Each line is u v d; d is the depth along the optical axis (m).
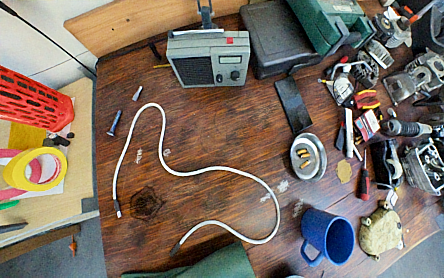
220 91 0.380
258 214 0.317
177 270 0.270
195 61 0.291
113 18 0.324
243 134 0.356
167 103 0.368
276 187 0.331
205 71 0.323
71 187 0.347
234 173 0.335
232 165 0.339
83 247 1.024
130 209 0.309
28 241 0.726
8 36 0.275
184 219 0.309
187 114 0.363
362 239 0.296
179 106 0.367
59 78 0.403
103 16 0.309
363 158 0.353
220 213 0.315
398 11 0.505
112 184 0.319
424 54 0.376
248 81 0.389
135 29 0.374
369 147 0.360
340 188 0.334
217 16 0.435
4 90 0.243
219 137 0.353
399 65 0.440
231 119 0.364
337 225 0.265
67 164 0.361
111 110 0.359
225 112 0.367
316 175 0.326
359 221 0.316
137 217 0.306
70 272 0.973
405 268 1.047
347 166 0.345
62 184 0.347
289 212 0.319
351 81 0.406
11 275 0.952
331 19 0.281
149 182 0.324
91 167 0.363
